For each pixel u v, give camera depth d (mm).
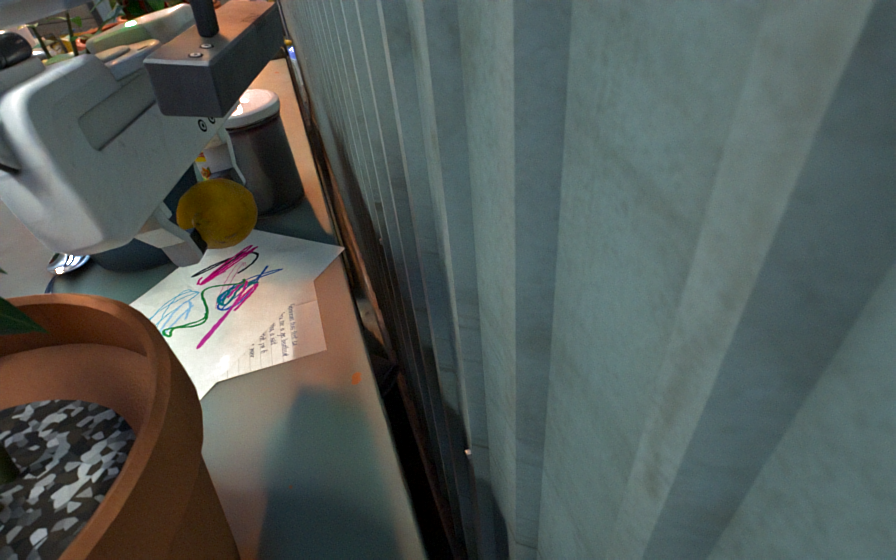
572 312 174
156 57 216
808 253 70
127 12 588
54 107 213
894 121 57
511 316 204
